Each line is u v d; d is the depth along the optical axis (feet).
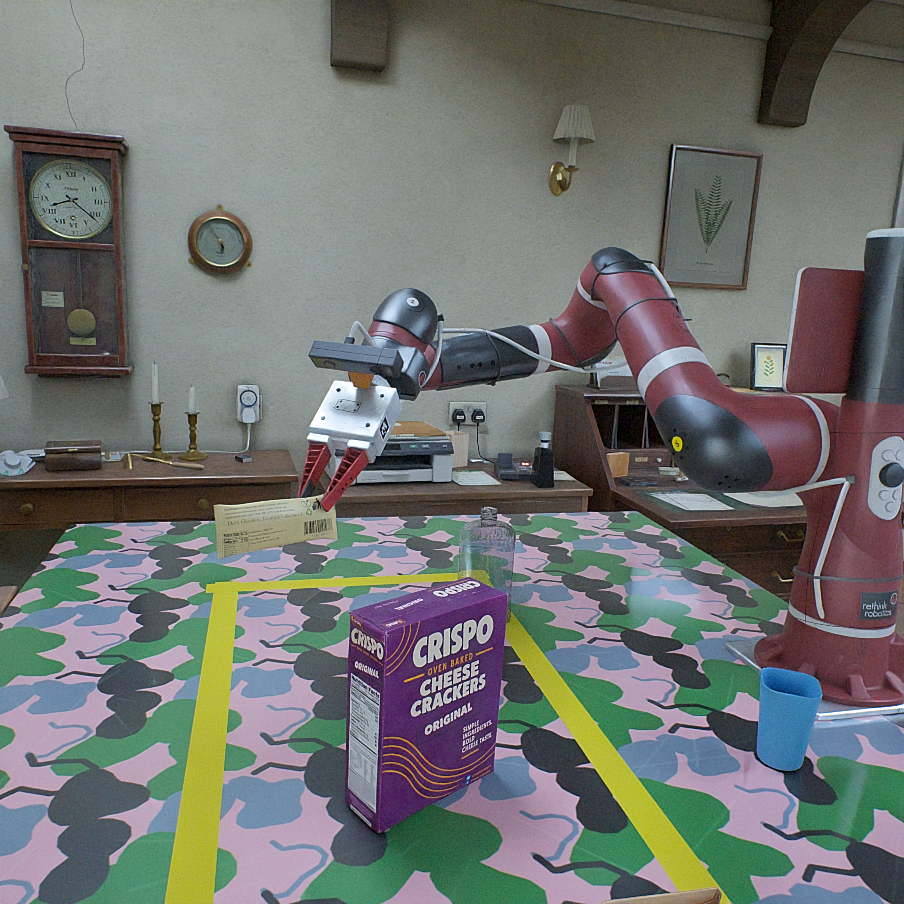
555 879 2.322
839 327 3.334
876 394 3.292
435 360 3.839
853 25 10.010
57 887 2.200
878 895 2.321
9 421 8.279
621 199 9.645
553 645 3.869
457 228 9.159
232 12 8.035
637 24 9.231
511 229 9.341
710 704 3.376
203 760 2.810
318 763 2.827
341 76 8.455
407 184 8.892
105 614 3.972
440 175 8.973
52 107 7.777
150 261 8.324
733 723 3.232
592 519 6.086
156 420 8.216
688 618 4.279
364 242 8.899
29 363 7.824
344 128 8.577
